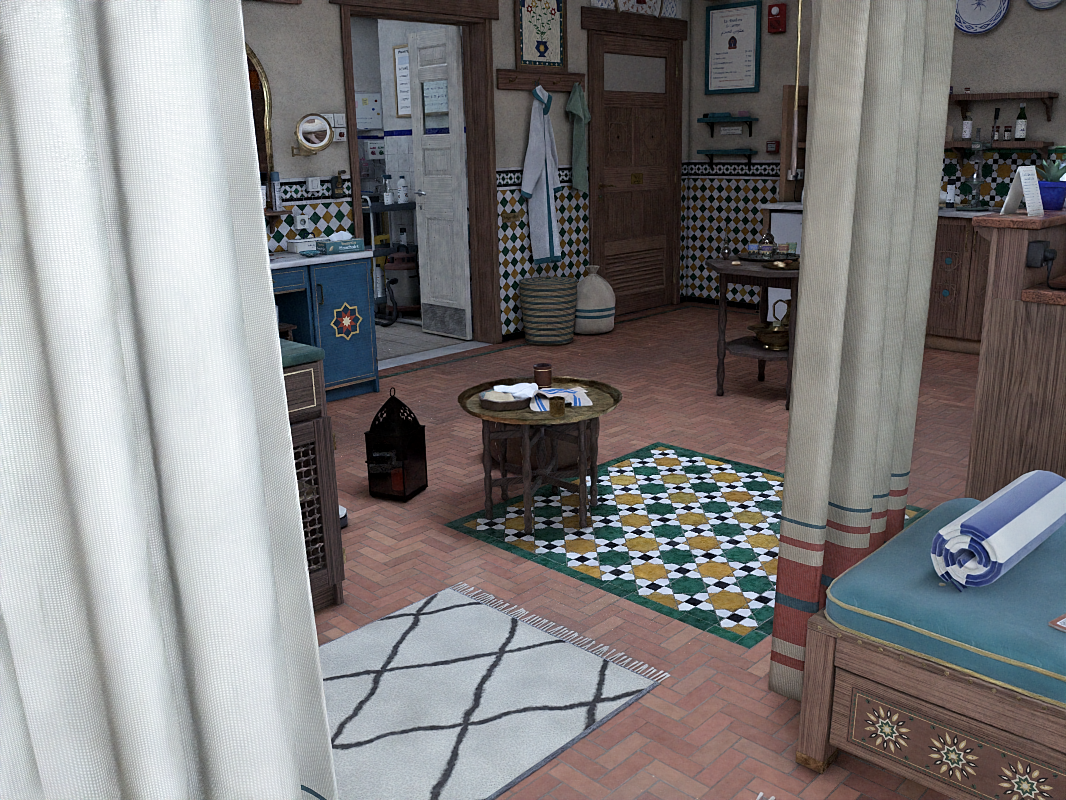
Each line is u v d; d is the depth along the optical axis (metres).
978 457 2.796
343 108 5.280
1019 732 1.663
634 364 5.774
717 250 7.691
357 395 5.199
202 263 0.912
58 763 1.060
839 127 1.883
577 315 6.662
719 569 2.982
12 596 0.995
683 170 7.674
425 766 2.045
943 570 1.849
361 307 5.051
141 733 0.954
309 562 2.867
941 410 4.653
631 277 7.463
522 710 2.246
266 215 4.919
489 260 6.310
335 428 4.591
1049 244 2.595
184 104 0.869
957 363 5.622
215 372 0.943
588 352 6.137
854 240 2.055
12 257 0.903
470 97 6.094
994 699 1.686
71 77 0.792
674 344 6.318
